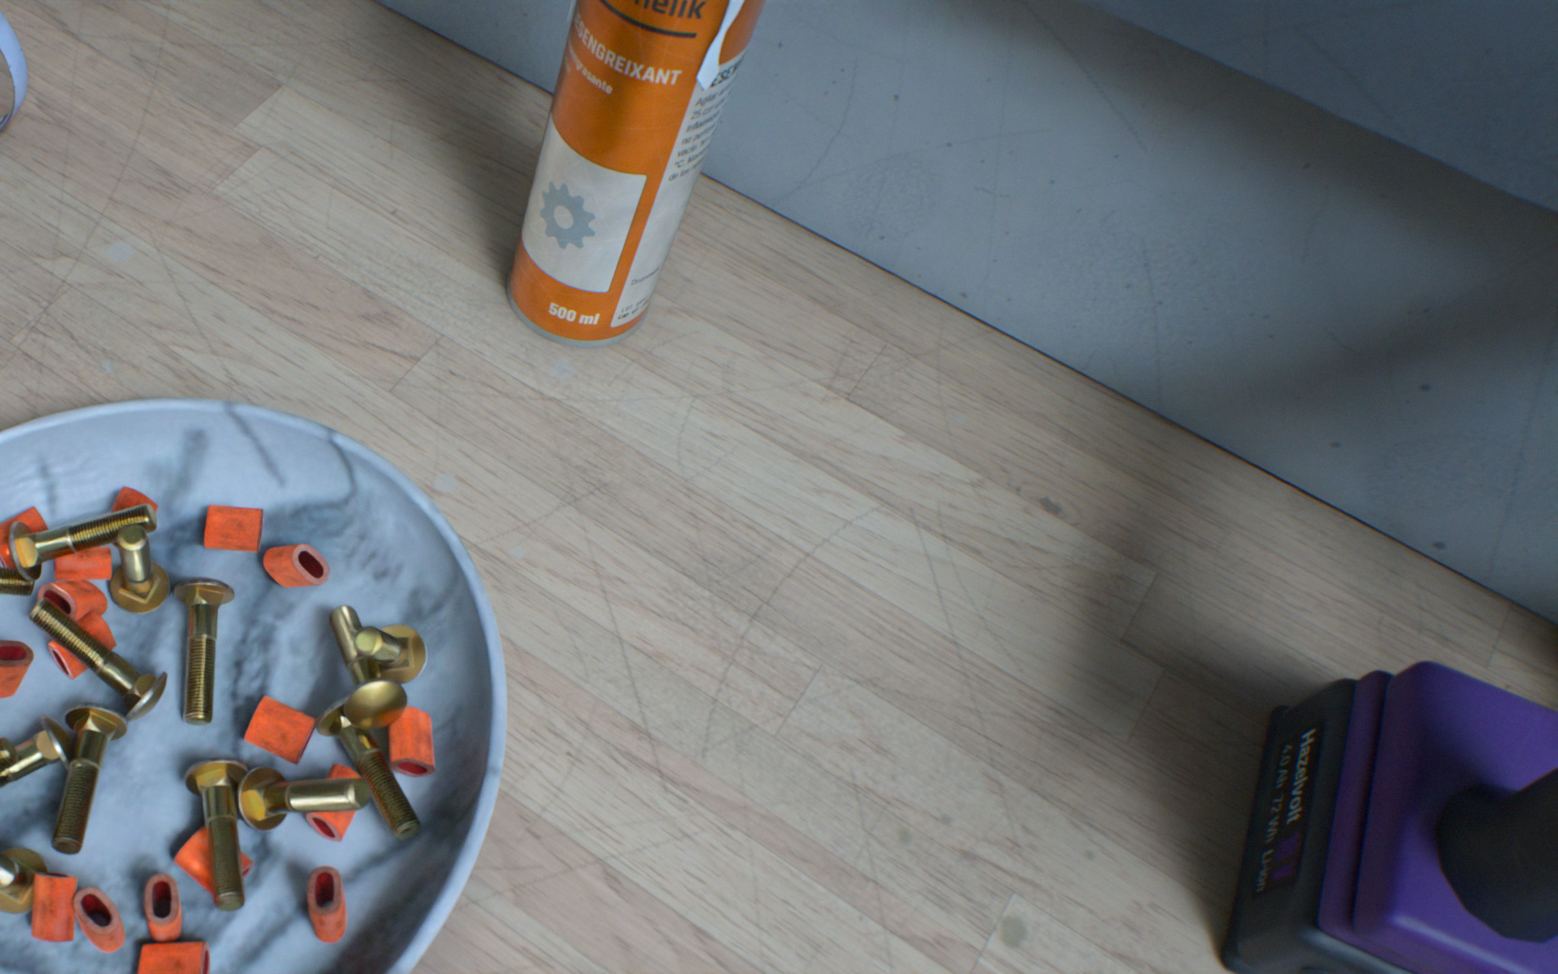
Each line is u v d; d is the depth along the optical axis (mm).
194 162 641
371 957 443
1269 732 514
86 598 498
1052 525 561
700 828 492
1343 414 539
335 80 671
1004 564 551
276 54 679
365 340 594
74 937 457
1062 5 496
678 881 482
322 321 598
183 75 669
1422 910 411
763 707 516
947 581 546
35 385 575
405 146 651
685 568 544
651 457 569
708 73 469
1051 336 594
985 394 592
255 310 599
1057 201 550
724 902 479
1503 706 445
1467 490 529
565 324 586
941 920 479
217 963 454
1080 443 582
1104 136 520
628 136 495
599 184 518
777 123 604
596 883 481
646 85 475
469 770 466
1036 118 531
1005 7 509
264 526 533
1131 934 479
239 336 592
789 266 624
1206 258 529
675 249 626
